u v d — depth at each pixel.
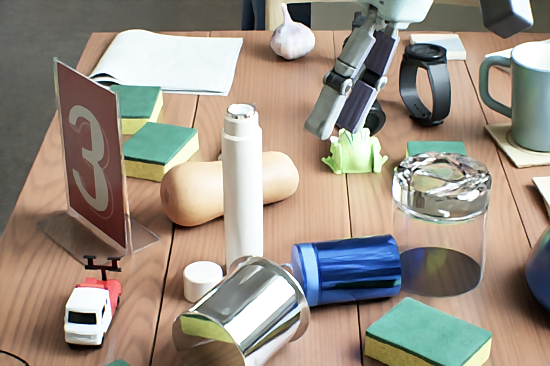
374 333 0.820
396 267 0.872
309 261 0.863
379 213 1.022
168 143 1.099
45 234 0.991
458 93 1.262
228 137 0.860
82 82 0.929
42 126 2.898
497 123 1.192
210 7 3.706
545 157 1.110
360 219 1.013
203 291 0.889
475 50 1.380
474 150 1.135
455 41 1.376
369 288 0.872
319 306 0.891
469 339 0.811
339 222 1.008
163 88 1.267
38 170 1.100
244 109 0.869
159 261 0.952
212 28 3.528
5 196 2.565
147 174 1.078
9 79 3.182
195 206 0.971
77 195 1.004
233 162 0.868
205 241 0.980
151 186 1.070
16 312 0.883
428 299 0.899
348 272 0.865
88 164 0.967
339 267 0.865
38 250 0.967
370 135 1.147
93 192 0.976
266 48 1.385
